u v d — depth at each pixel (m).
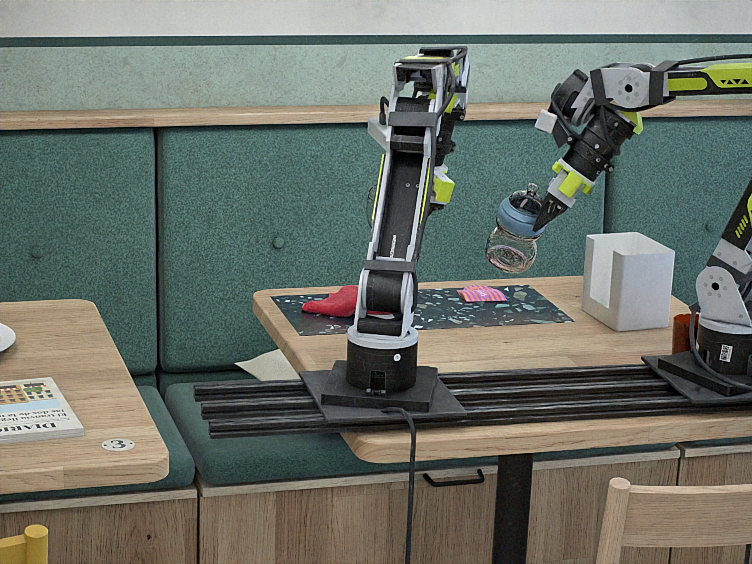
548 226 3.387
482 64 3.337
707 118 3.451
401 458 2.240
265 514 2.960
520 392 2.378
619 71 2.394
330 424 2.252
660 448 3.148
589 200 3.401
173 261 3.182
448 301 2.838
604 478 3.137
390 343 2.270
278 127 3.197
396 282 2.291
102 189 3.117
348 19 3.235
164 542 2.920
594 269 2.814
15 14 3.056
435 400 2.309
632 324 2.721
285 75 3.230
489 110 3.293
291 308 2.767
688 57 3.460
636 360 2.587
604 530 1.969
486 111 3.291
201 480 2.935
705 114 3.428
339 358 2.543
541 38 3.357
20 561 1.767
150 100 3.169
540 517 3.121
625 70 2.390
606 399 2.413
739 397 2.367
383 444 2.230
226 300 3.227
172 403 3.159
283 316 2.728
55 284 3.127
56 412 2.255
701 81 2.343
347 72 3.263
